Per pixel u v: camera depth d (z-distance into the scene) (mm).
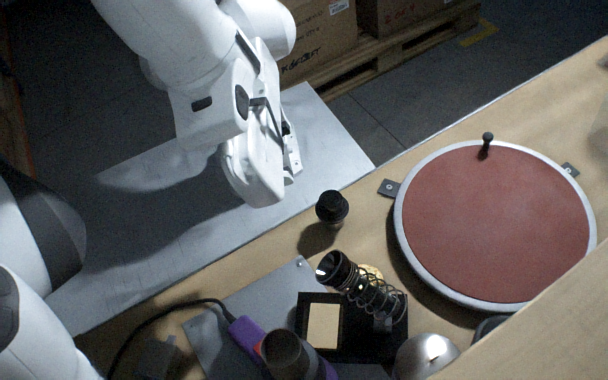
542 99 845
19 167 2057
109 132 2301
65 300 901
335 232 734
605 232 668
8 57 2675
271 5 731
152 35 375
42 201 367
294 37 762
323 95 2215
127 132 2281
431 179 737
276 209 969
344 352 592
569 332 191
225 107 417
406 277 674
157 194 1034
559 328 193
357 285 546
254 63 451
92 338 675
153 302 700
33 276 355
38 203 365
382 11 2100
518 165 730
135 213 1010
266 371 427
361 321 616
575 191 687
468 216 688
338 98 2222
